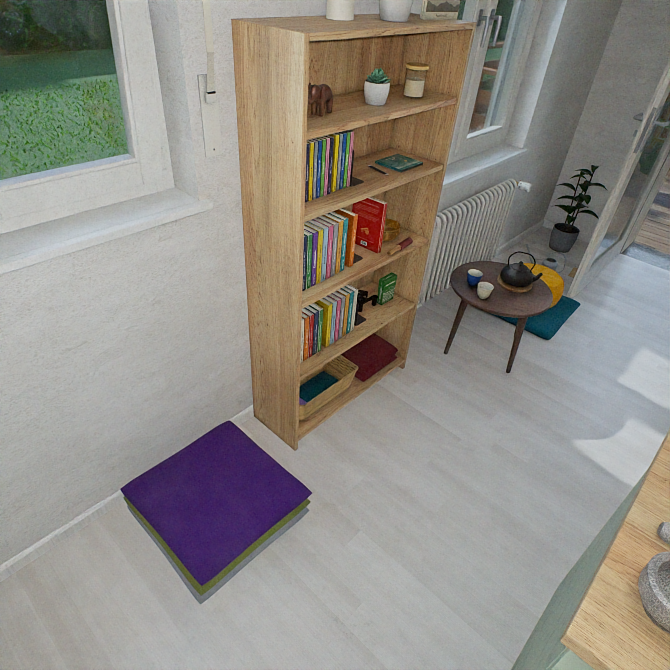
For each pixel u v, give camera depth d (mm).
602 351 2792
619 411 2416
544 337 2826
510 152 3010
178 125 1401
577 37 2912
